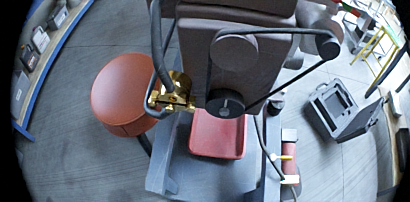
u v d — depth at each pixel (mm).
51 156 1009
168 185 687
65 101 1250
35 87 1049
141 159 1094
